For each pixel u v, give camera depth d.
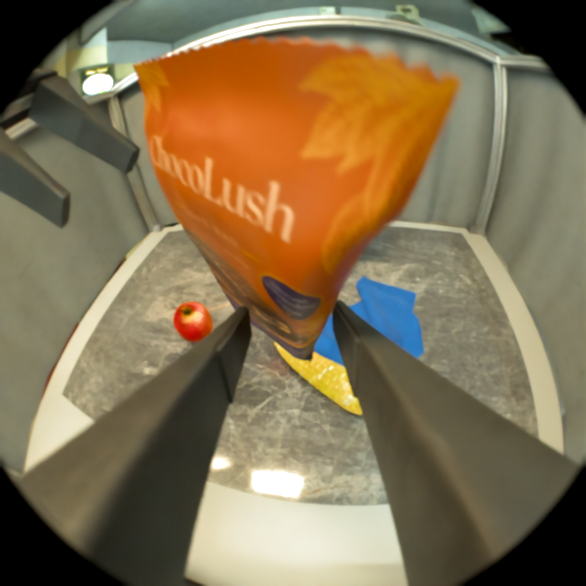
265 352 0.379
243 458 0.257
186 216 0.063
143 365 0.372
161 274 0.567
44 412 0.264
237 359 0.079
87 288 0.512
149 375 0.356
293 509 0.202
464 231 0.584
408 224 0.623
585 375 0.128
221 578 0.109
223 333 0.073
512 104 0.248
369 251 0.540
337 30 0.286
